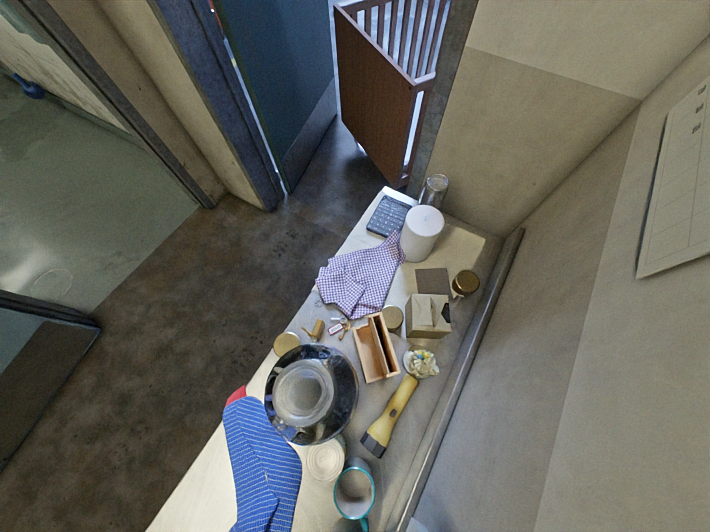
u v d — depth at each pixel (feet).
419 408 2.120
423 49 6.232
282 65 4.767
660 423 0.642
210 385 4.895
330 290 2.460
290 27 4.668
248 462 1.964
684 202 0.879
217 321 5.360
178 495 1.897
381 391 2.167
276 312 5.440
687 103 1.136
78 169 6.878
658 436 0.633
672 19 1.324
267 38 4.223
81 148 7.162
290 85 5.173
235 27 3.604
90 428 4.622
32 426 4.592
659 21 1.347
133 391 4.850
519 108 1.949
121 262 5.859
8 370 4.076
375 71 4.541
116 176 6.801
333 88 7.018
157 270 5.790
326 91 6.687
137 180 6.757
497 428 1.270
